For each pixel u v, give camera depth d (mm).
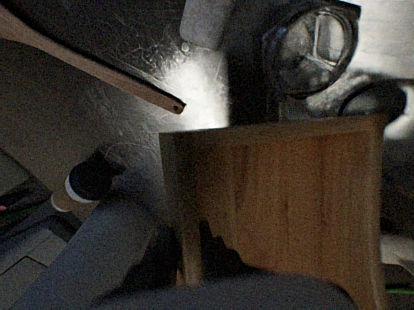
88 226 359
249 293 64
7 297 715
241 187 170
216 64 269
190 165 109
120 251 338
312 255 206
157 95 289
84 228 359
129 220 382
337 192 184
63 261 307
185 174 109
